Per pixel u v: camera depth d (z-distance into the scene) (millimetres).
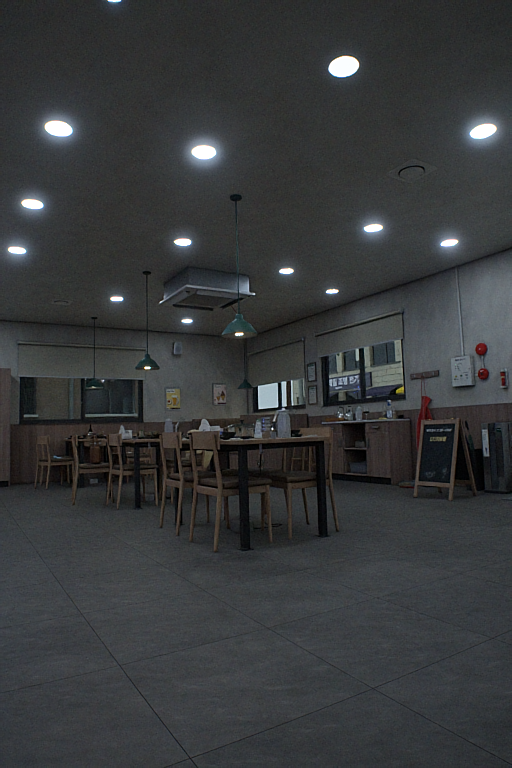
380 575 2660
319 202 4456
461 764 1113
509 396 5706
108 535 3945
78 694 1496
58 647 1844
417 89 2936
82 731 1298
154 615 2172
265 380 10200
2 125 3137
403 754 1165
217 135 3375
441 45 2573
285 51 2608
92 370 9180
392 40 2538
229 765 1151
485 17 2377
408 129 3353
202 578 2720
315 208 4578
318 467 3739
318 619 2072
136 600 2377
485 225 5048
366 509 4828
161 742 1248
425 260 6116
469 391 6167
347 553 3162
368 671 1599
